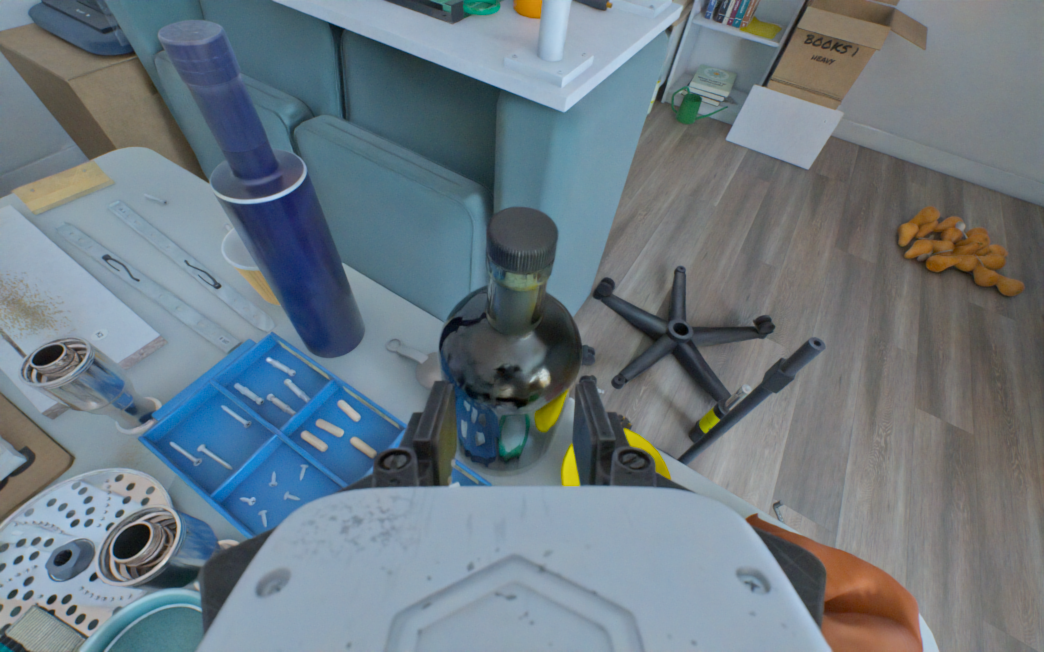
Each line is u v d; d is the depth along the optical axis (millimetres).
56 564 343
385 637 64
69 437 418
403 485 114
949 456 1275
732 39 2333
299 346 497
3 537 357
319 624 66
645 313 1440
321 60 1080
